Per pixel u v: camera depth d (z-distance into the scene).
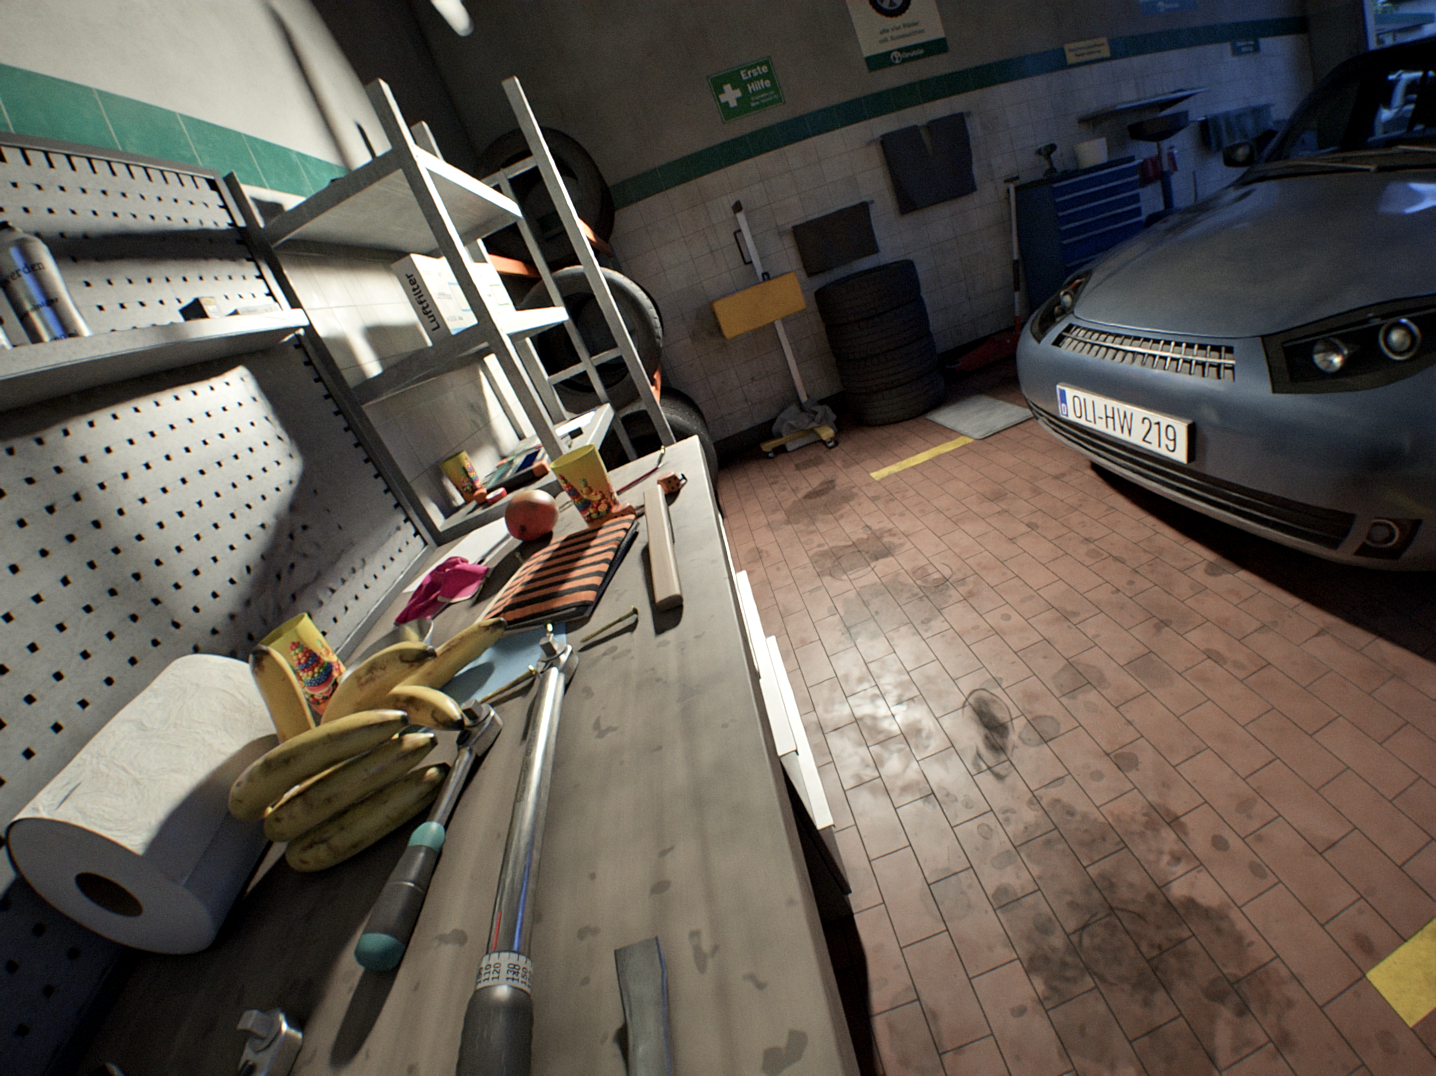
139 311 0.575
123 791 0.300
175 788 0.332
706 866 0.298
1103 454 1.587
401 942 0.296
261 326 0.710
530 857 0.317
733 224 3.228
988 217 3.417
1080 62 3.017
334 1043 0.248
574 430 1.577
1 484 0.361
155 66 0.666
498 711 0.514
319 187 1.153
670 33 2.703
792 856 0.287
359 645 0.821
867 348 3.094
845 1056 0.199
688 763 0.374
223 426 0.689
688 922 0.270
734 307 2.966
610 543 0.730
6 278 0.358
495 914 0.277
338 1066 0.234
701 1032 0.218
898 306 2.981
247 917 0.359
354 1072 0.230
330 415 0.955
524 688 0.534
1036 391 1.824
